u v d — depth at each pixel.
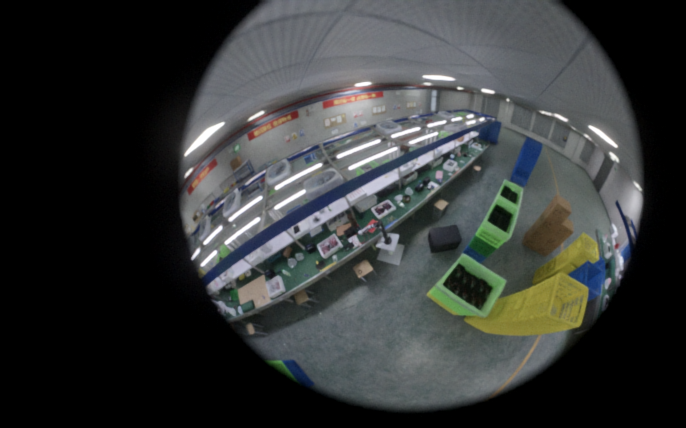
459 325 1.383
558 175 5.145
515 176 4.482
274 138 3.461
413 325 1.459
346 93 4.943
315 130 4.746
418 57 0.857
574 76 0.175
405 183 3.245
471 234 2.990
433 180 3.447
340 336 1.083
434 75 2.214
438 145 2.217
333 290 1.841
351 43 0.422
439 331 1.334
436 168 3.885
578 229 2.276
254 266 0.949
